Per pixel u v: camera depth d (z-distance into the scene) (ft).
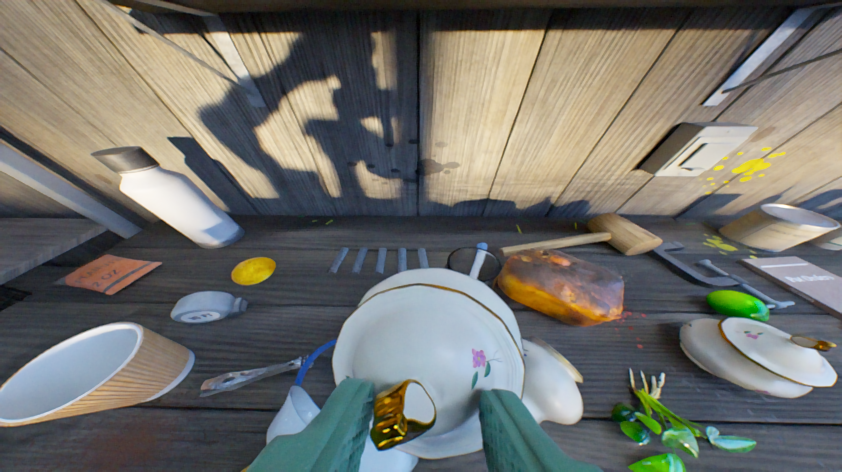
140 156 1.149
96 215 1.889
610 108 1.296
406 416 0.187
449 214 2.075
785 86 1.189
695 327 0.985
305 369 0.912
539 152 1.536
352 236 1.765
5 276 1.543
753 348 0.822
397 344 0.276
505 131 1.420
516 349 0.304
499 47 1.081
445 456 0.278
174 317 1.035
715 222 1.898
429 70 1.163
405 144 1.508
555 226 1.862
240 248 1.662
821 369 0.753
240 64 1.145
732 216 2.023
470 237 1.747
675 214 2.013
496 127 1.401
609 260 1.535
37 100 1.325
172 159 1.644
